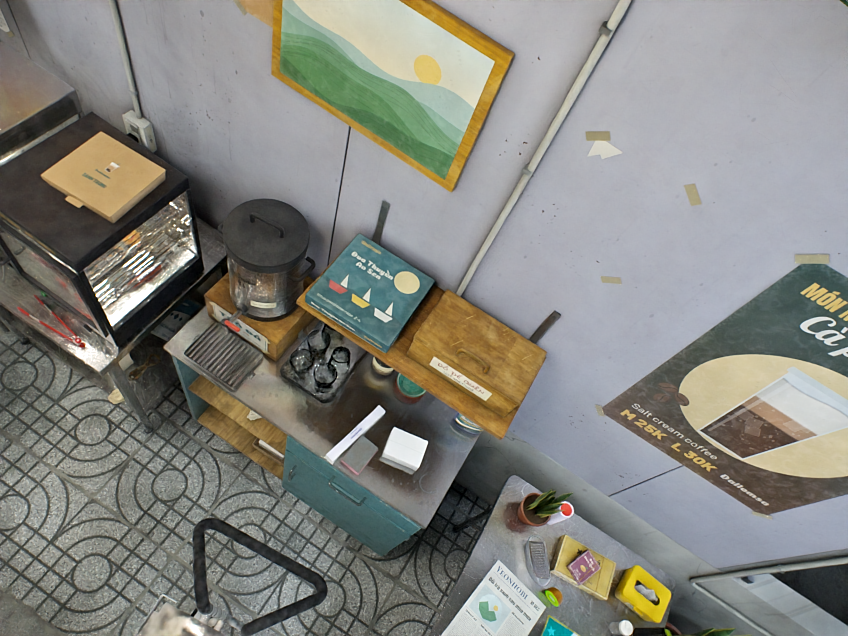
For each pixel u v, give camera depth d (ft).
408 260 5.277
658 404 4.888
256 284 5.230
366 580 7.727
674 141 3.189
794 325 3.623
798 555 5.415
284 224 5.148
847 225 3.026
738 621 7.093
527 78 3.377
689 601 7.415
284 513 7.881
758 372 4.056
